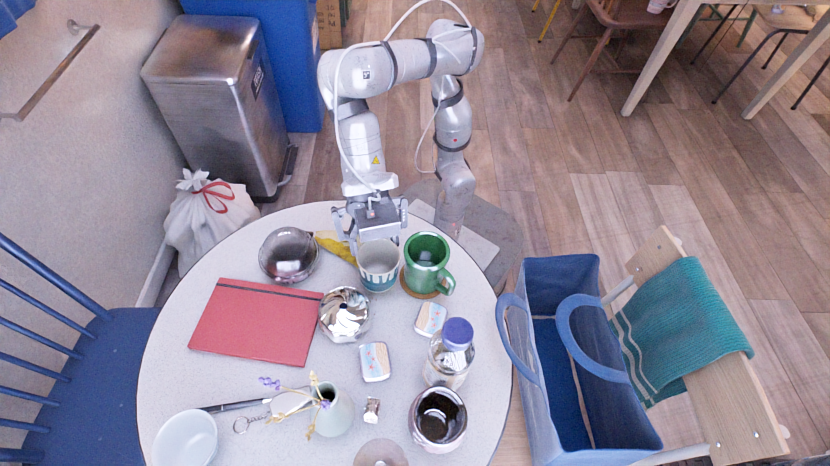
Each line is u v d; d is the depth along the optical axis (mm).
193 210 1438
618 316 989
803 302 1651
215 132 1558
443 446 579
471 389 712
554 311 1104
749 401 663
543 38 2772
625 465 782
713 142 2195
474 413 689
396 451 551
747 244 1811
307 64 1837
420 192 1554
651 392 891
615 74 2543
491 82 2470
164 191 1650
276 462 642
